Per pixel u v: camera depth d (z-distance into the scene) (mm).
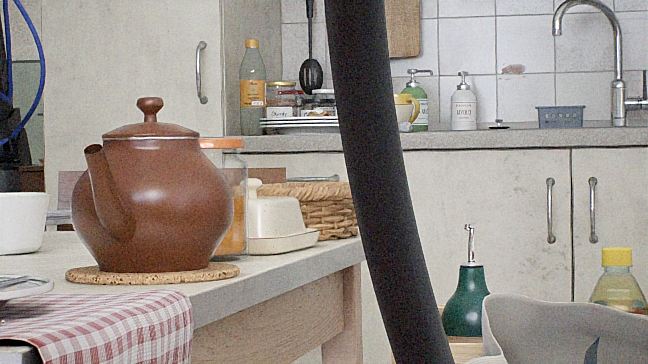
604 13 3747
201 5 3533
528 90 3948
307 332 1739
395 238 171
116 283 1240
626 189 3339
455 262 3424
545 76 3937
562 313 1497
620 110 3762
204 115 3539
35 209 1632
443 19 3989
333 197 1778
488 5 3963
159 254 1254
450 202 3423
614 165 3343
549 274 3380
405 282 172
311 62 4017
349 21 162
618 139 3320
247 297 1302
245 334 1478
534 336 1525
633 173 3335
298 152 3515
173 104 3555
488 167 3402
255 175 2367
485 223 3407
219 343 1390
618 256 1671
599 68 3907
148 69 3565
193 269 1279
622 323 1485
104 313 978
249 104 3529
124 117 3581
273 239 1544
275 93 4017
